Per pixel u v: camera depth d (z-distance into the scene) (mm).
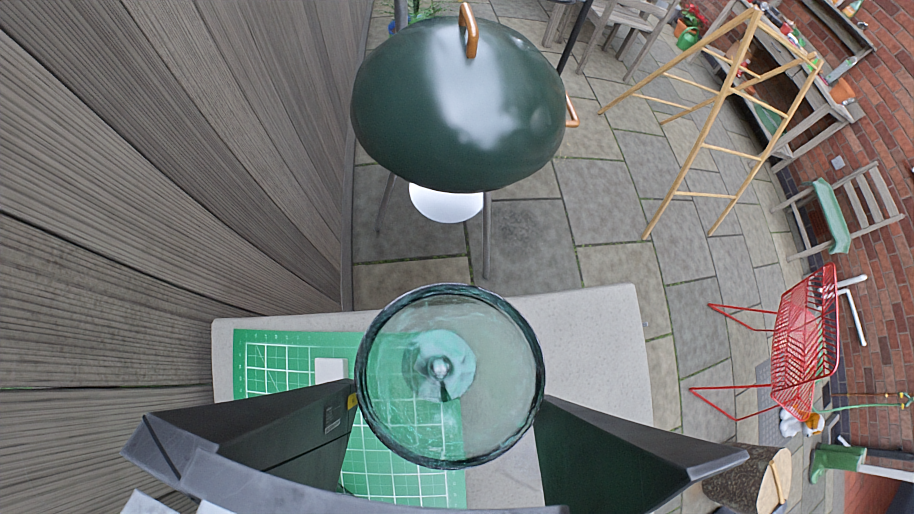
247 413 51
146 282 195
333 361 256
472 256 1223
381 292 1151
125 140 159
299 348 274
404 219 1245
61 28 67
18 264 68
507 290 1195
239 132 373
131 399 149
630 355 303
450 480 250
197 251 283
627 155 1475
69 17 70
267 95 452
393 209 1254
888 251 791
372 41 1593
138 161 177
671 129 1611
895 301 742
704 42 696
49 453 65
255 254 437
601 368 297
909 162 587
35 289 79
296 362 270
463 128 461
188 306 259
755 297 1313
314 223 761
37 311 80
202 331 279
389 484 243
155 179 205
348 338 282
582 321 310
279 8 425
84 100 105
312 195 748
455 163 492
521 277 1215
